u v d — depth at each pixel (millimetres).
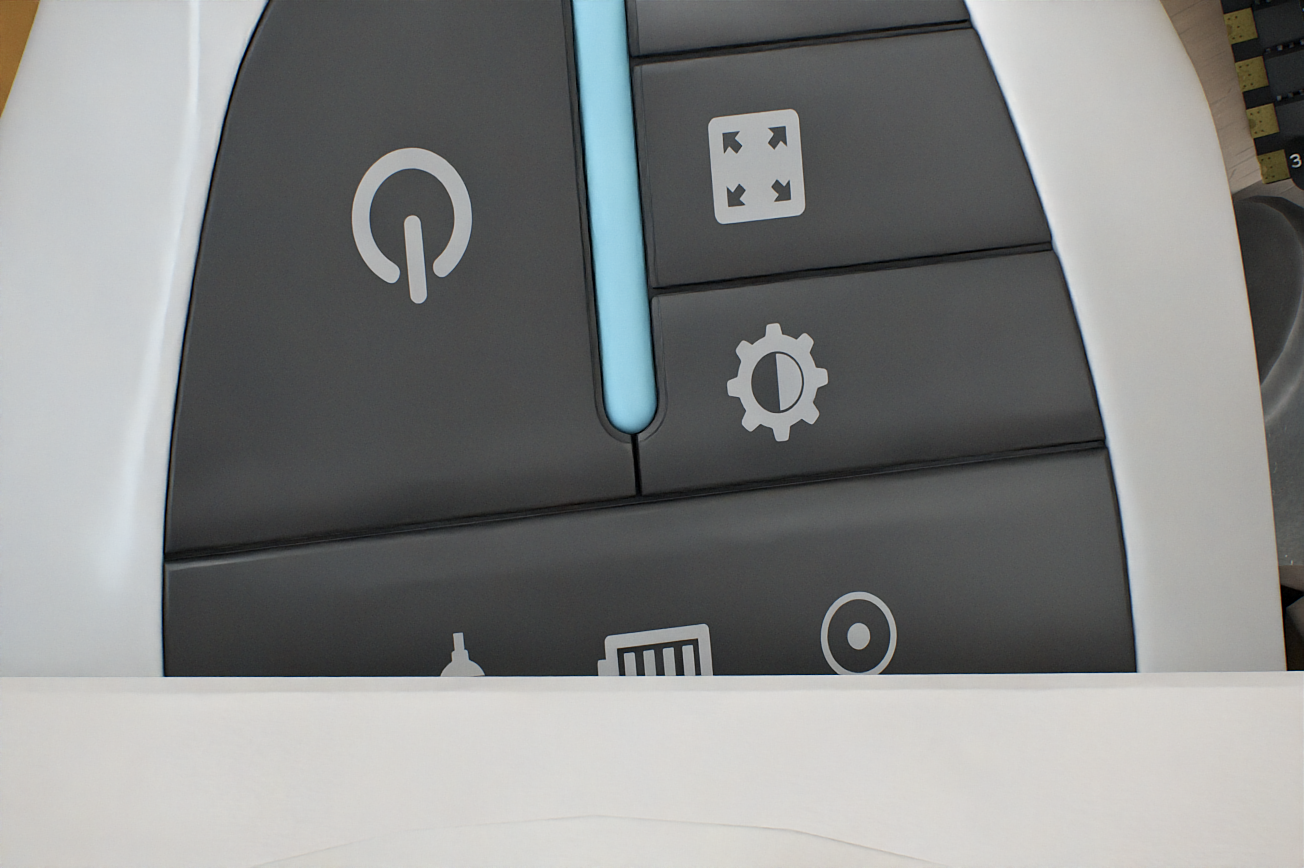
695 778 120
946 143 155
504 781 119
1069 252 156
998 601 157
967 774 120
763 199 155
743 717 125
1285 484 360
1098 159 158
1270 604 162
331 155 153
